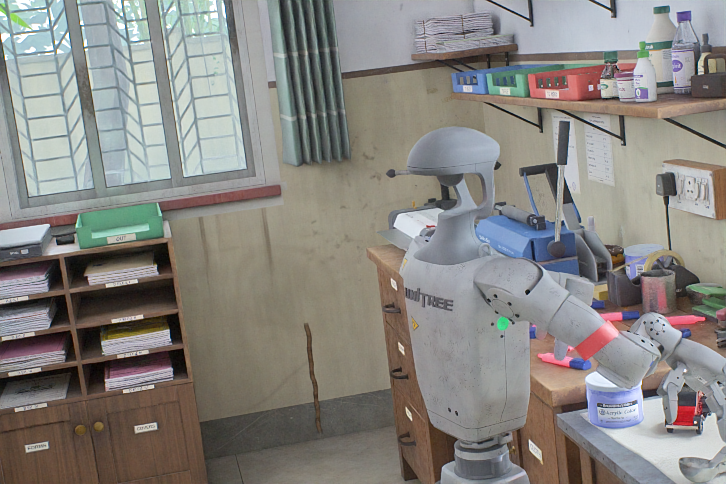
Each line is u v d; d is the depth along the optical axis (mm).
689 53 2458
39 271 3665
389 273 3383
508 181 4059
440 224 1747
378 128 4158
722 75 2273
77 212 3975
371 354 4284
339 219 4180
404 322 3396
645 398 2080
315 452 4157
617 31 2968
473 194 4270
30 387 3819
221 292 4132
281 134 4089
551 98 2803
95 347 3789
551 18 3414
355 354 4271
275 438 4257
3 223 3913
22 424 3632
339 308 4231
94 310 3806
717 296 2462
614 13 2953
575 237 2886
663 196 2677
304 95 4029
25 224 3925
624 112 2380
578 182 3394
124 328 3814
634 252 2788
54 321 3709
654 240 2935
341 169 4153
